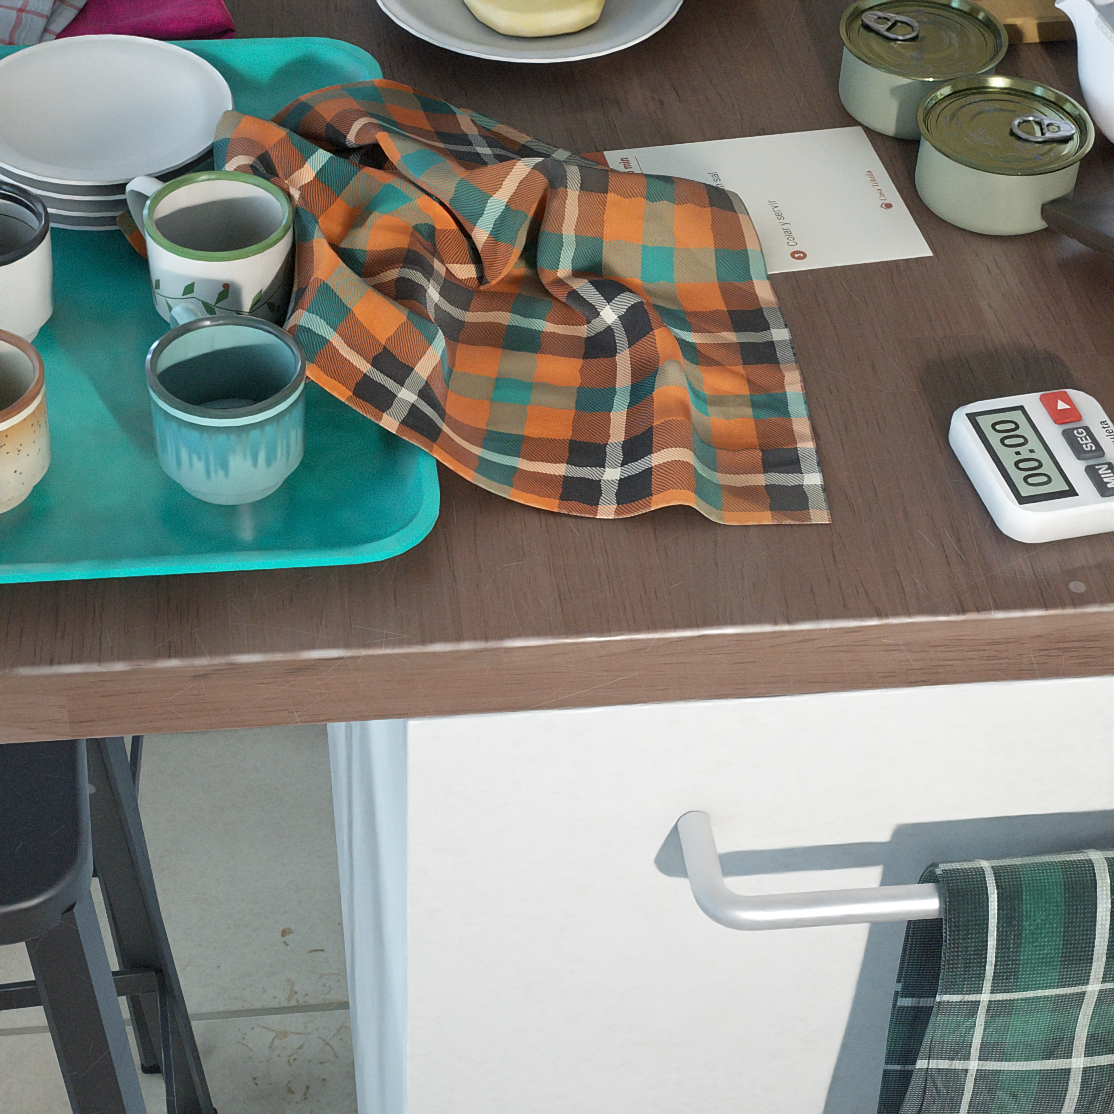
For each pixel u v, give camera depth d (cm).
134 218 110.0
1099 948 102.9
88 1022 126.6
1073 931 102.3
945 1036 105.1
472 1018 112.7
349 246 111.5
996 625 99.7
